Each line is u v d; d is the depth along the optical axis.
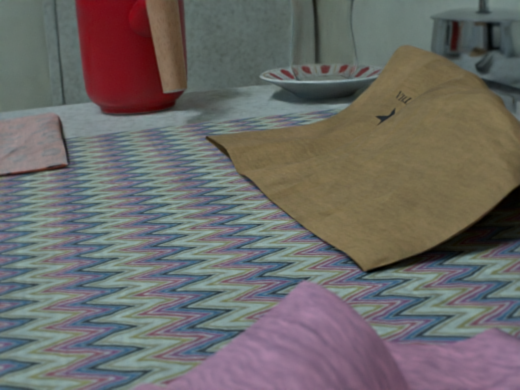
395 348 0.192
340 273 0.263
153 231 0.315
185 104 0.617
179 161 0.429
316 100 0.604
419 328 0.220
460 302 0.235
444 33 0.639
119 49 0.560
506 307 0.229
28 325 0.234
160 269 0.275
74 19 1.215
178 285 0.260
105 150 0.466
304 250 0.286
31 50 1.737
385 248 0.269
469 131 0.305
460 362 0.183
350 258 0.276
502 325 0.218
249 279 0.262
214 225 0.319
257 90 0.667
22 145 0.471
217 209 0.340
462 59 0.630
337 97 0.606
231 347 0.167
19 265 0.285
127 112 0.586
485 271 0.257
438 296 0.240
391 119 0.383
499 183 0.274
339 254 0.280
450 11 0.648
